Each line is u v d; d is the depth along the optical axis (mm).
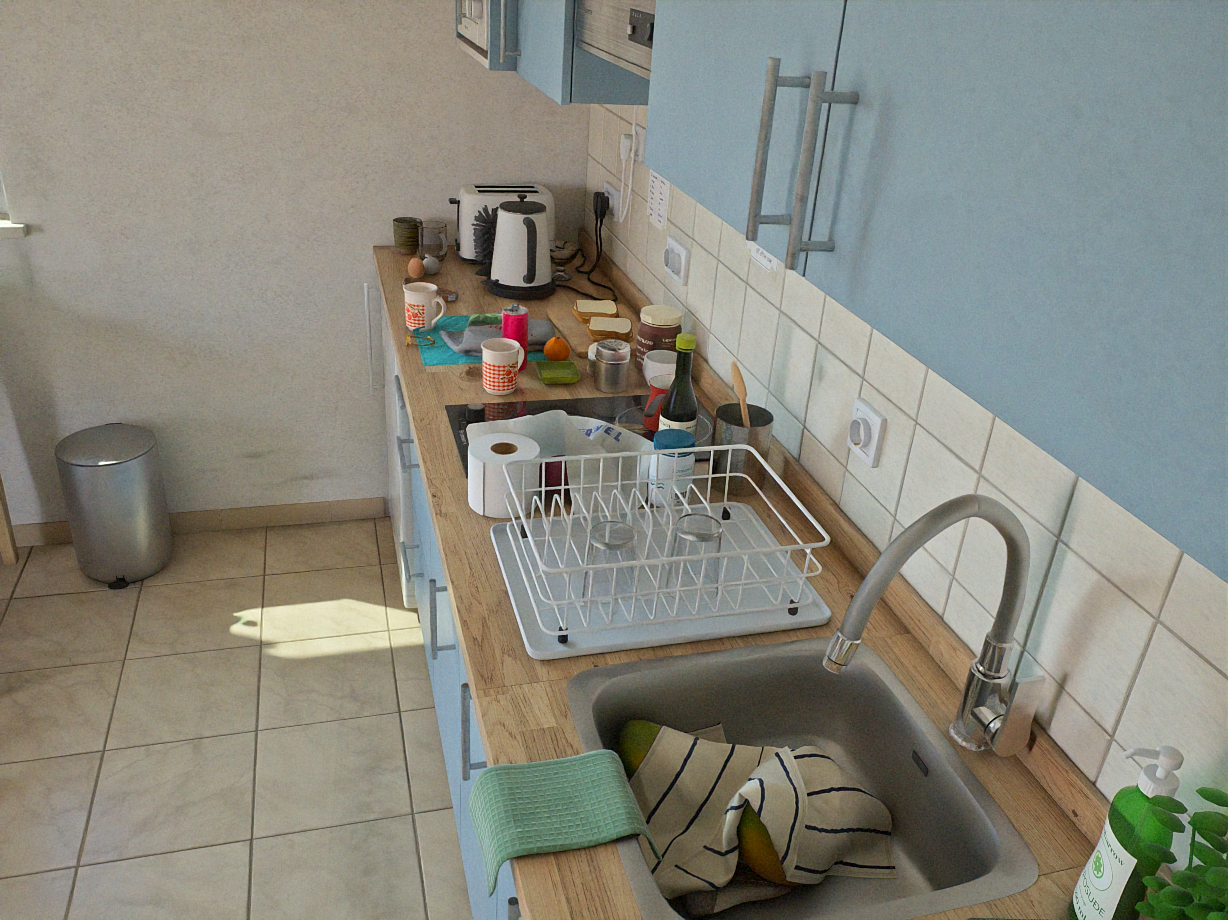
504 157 2869
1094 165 598
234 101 2612
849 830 1186
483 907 1672
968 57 705
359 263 2894
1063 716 1129
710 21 1149
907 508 1412
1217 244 519
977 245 710
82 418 2878
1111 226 588
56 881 1981
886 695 1284
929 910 985
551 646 1310
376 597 2896
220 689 2508
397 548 2924
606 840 1031
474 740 1627
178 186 2668
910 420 1390
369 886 2025
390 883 2035
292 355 2963
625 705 1285
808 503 1672
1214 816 805
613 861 1014
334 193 2786
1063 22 614
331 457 3146
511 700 1217
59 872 2000
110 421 2904
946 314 752
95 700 2441
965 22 705
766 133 938
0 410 2804
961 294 732
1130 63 566
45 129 2522
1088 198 604
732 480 1695
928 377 1340
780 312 1768
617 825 1044
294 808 2189
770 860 1124
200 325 2850
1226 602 909
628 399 2024
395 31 2641
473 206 2711
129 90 2534
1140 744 1020
